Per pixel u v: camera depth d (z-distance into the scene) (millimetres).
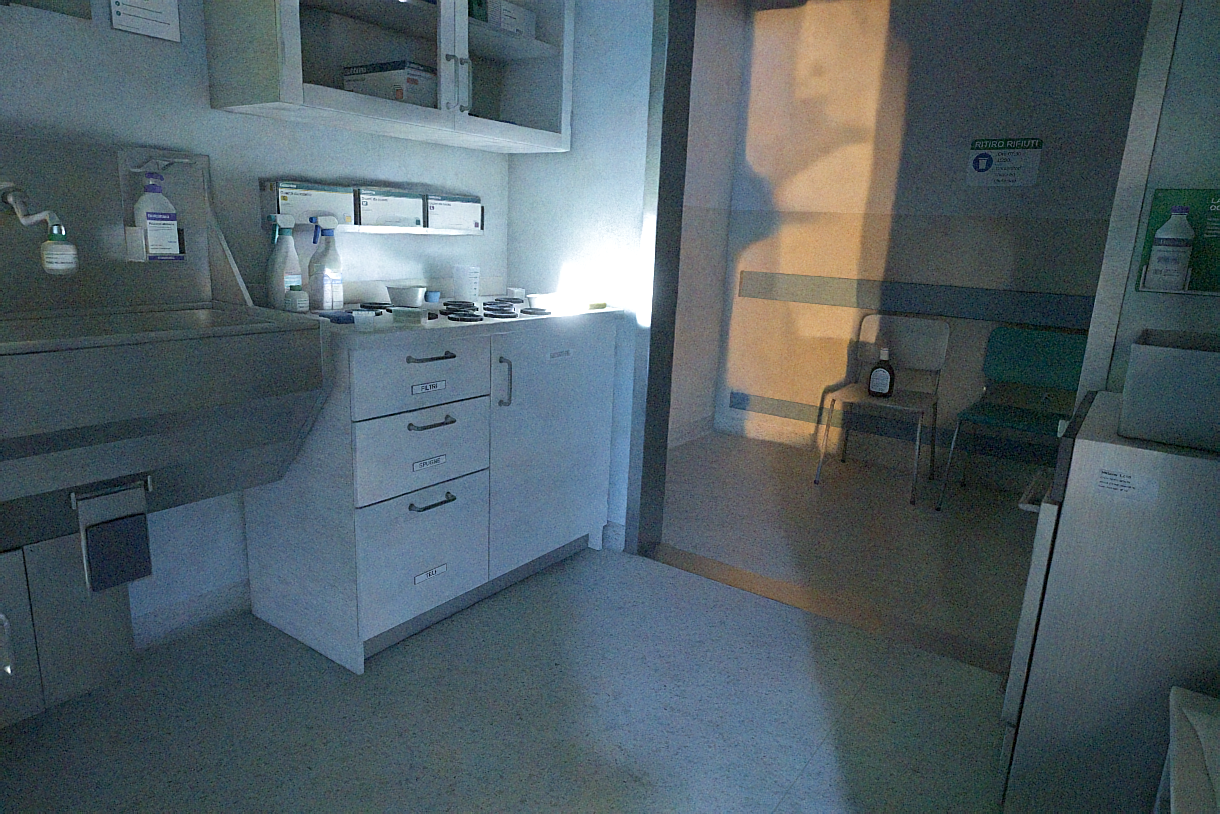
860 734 1851
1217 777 1067
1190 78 1689
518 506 2379
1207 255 1715
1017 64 3446
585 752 1742
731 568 2736
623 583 2584
